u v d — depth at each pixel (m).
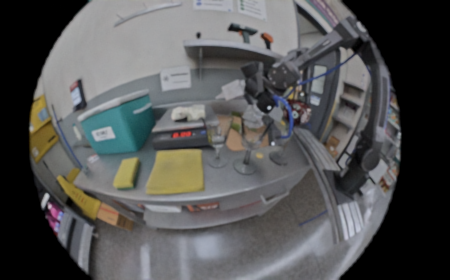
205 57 0.496
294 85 0.183
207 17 0.330
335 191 0.114
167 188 0.209
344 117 0.882
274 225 0.671
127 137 0.291
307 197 0.830
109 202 0.281
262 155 0.322
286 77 0.171
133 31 0.263
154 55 0.417
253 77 0.248
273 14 0.297
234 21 0.361
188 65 0.505
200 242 0.596
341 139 1.005
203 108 0.526
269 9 0.271
